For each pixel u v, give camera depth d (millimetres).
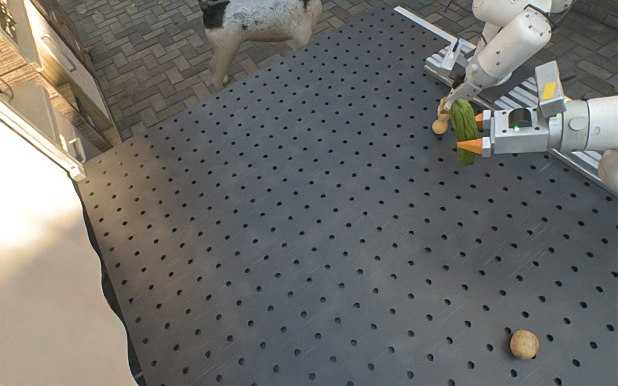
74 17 3226
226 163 929
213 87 2442
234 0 1902
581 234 707
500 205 762
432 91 975
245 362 649
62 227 750
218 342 674
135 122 2337
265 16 1898
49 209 743
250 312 698
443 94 963
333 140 919
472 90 710
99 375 566
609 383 568
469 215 758
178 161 942
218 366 650
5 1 1515
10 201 625
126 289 756
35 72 1267
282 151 918
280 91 1048
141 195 893
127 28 3010
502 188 784
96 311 657
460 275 690
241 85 1084
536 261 688
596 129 445
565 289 654
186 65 2620
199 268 763
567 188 766
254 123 987
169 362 664
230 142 958
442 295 673
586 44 2245
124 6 3229
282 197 839
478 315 646
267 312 694
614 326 611
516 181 790
